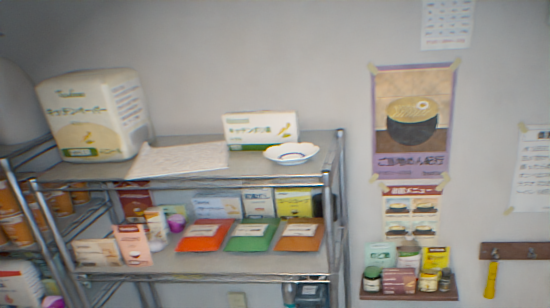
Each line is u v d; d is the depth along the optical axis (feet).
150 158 4.587
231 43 4.759
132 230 4.664
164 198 5.859
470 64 4.623
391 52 4.641
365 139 5.159
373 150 5.213
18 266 5.111
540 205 5.357
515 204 5.384
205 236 4.969
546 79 4.623
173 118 5.267
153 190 5.813
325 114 5.054
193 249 4.904
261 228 5.018
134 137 4.602
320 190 5.562
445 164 5.212
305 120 5.115
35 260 5.825
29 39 4.958
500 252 5.710
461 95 4.793
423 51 4.604
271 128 4.453
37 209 4.952
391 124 5.031
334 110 5.020
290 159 4.048
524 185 5.246
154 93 5.133
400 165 5.276
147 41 4.838
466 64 4.627
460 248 5.791
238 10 4.583
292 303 6.173
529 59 4.541
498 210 5.454
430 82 4.752
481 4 4.331
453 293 5.619
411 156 5.204
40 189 4.358
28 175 5.656
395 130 5.062
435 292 5.661
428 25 4.470
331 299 4.718
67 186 5.317
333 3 4.459
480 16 4.385
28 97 4.625
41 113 4.779
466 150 5.103
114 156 4.499
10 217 4.598
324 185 4.008
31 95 4.657
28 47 5.006
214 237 4.987
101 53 4.957
